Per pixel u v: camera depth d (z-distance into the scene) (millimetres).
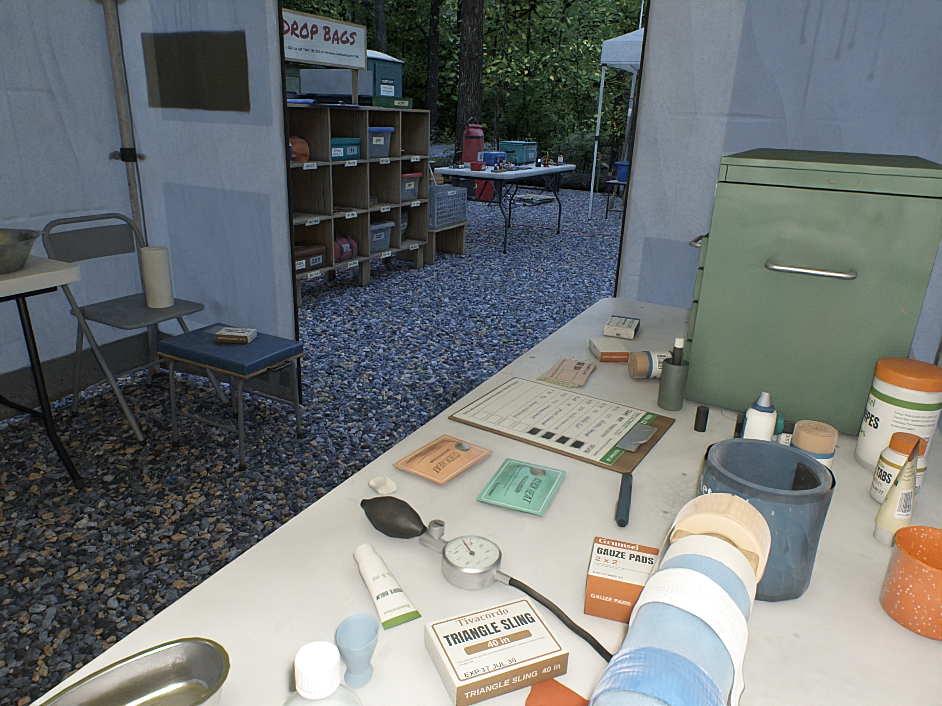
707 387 1186
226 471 2364
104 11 2648
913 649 656
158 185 2849
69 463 2182
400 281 5138
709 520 500
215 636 637
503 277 5351
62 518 2062
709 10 1717
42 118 2547
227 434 2641
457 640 608
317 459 2465
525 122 16722
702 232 1881
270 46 2379
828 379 1090
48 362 2741
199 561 1904
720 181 1098
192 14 2498
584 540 805
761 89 1715
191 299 2966
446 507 861
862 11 1573
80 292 2809
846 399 1086
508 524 831
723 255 1111
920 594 663
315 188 4376
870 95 1613
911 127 1593
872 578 757
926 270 985
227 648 624
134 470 2345
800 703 589
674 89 1809
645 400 1217
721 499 516
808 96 1668
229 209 2699
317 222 4264
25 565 1853
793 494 667
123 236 2760
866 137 1642
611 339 1474
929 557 722
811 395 1109
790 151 1418
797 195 1035
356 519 829
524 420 1104
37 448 2475
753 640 659
